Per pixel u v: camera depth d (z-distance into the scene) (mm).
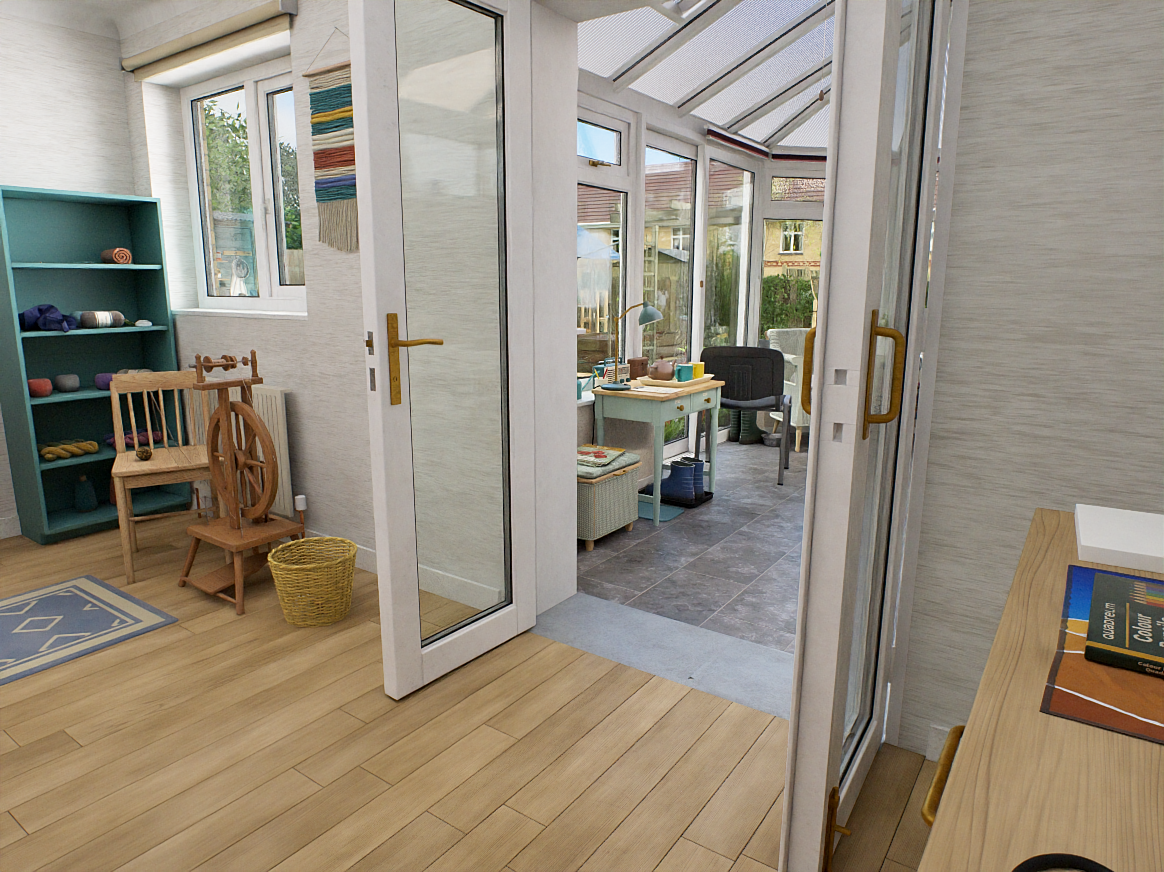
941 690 1772
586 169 3745
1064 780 430
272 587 2829
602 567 3050
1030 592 700
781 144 5599
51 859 1466
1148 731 475
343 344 2872
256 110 3262
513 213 2174
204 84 3450
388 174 1807
